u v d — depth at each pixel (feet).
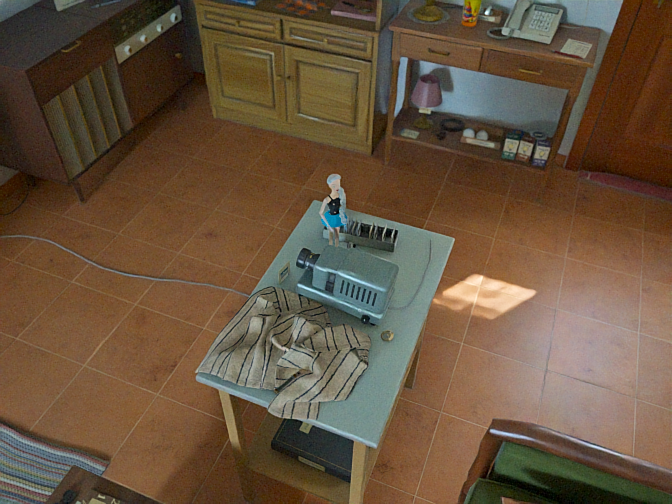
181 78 11.013
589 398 7.266
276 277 5.287
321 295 4.877
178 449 6.714
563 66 8.226
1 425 6.860
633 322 8.125
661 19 8.487
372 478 6.513
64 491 4.884
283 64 10.099
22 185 9.985
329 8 9.659
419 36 8.733
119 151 10.754
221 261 8.826
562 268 8.834
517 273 8.746
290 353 4.495
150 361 7.550
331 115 10.400
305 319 4.701
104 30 8.823
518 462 4.978
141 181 10.146
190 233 9.246
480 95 10.316
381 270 4.683
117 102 9.577
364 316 4.807
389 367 4.630
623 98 9.425
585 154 10.300
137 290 8.395
